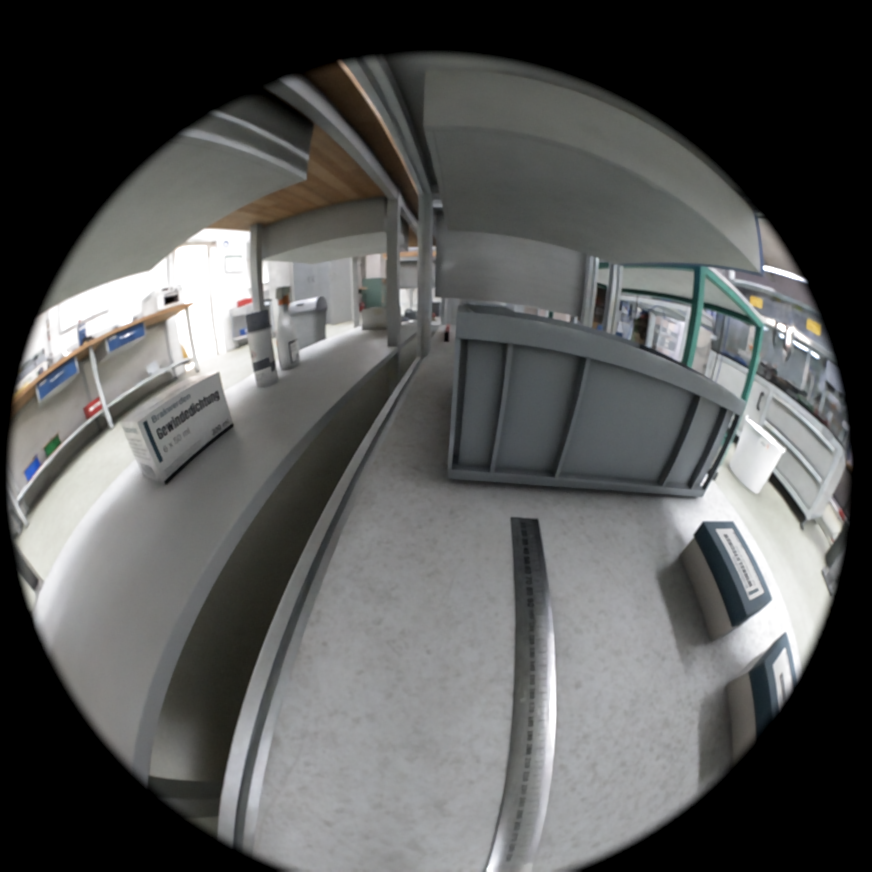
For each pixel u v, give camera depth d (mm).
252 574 404
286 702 106
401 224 869
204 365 2559
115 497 224
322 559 239
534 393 224
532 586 185
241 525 235
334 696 117
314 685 120
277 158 135
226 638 292
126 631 91
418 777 77
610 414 223
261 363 541
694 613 133
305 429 379
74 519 346
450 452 260
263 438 360
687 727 53
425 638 155
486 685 127
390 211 584
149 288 1297
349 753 86
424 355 840
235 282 2847
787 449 468
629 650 128
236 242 2401
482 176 217
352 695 119
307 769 71
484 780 73
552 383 216
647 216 165
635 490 260
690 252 185
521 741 92
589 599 171
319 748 85
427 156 298
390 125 148
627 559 197
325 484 623
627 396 208
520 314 402
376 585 188
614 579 182
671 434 219
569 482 264
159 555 171
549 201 259
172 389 296
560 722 98
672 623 134
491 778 74
